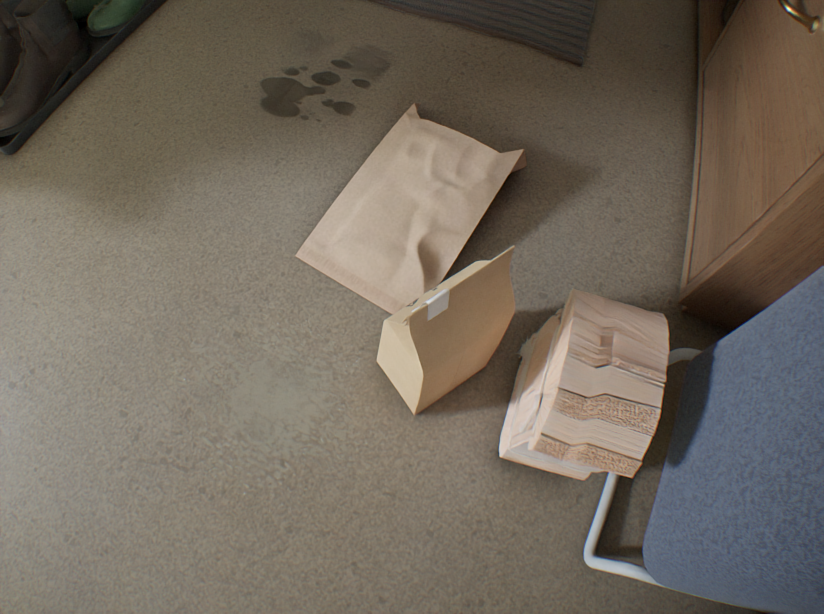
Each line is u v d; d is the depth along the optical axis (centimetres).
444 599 45.5
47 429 55.5
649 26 96.2
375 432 56.3
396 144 73.5
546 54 90.7
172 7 101.1
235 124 82.3
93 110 85.3
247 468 54.0
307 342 62.5
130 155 79.4
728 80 64.9
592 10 97.4
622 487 51.0
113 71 90.8
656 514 39.0
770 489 25.6
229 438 55.9
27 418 56.1
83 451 54.3
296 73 88.4
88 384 59.0
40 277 67.4
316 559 48.3
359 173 72.5
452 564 47.7
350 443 55.6
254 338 62.8
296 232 71.2
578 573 46.0
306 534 49.9
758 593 22.7
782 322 33.0
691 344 60.1
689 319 62.1
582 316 42.8
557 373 41.2
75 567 46.3
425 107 83.5
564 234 70.1
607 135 79.9
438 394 55.5
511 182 75.1
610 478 50.8
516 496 51.5
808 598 18.4
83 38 91.6
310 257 68.6
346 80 87.2
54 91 86.2
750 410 32.5
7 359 60.4
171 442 55.4
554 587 45.4
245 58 91.1
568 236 69.9
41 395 57.9
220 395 58.8
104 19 93.4
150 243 70.5
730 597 26.3
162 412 57.4
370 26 95.2
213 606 45.1
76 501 50.8
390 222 68.1
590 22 95.2
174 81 88.5
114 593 45.1
